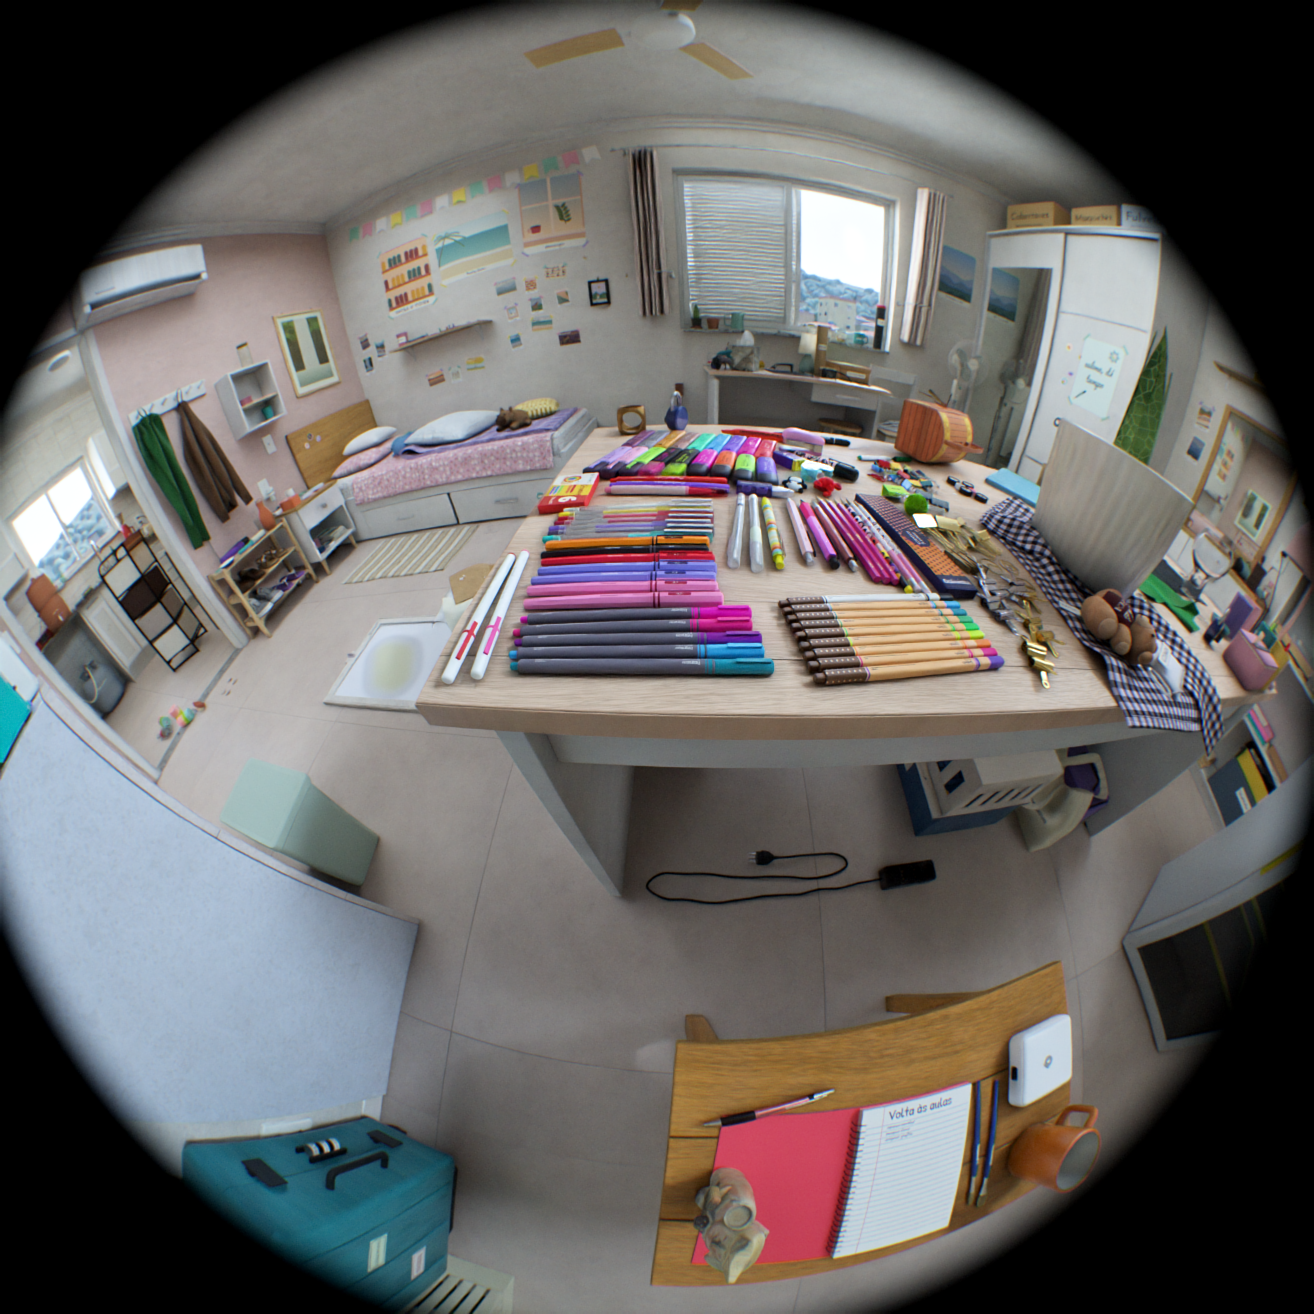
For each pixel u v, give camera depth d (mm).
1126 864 521
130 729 1187
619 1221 258
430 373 2158
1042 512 302
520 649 234
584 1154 381
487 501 2055
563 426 1939
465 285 1673
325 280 1339
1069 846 643
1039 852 666
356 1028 433
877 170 756
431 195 1083
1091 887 536
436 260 1491
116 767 165
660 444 510
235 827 544
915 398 1928
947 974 544
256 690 1324
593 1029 582
